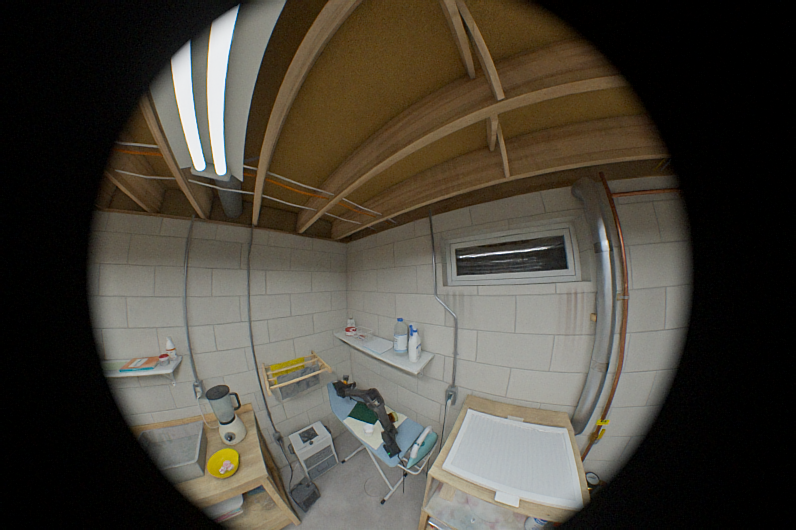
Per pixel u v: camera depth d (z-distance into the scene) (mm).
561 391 388
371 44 195
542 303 527
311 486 496
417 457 500
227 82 77
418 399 933
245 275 859
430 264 949
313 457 708
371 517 378
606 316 266
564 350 425
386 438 565
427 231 971
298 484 471
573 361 385
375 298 1278
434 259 905
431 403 861
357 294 1454
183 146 122
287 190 919
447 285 962
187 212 559
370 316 1314
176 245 477
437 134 373
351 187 665
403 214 1350
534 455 227
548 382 444
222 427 377
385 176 900
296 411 962
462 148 631
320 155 660
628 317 230
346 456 943
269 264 1007
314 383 925
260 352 869
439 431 784
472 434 418
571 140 306
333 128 507
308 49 117
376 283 1277
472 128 497
